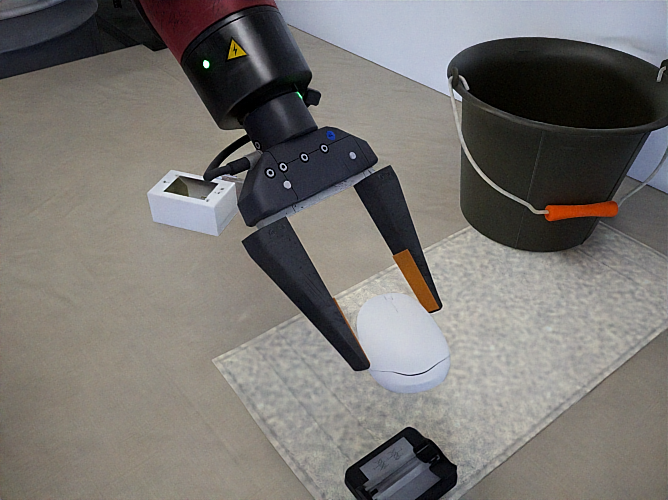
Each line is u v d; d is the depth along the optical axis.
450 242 0.912
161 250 0.895
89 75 1.385
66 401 0.683
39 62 1.470
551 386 0.703
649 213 0.984
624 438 0.654
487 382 0.706
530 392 0.696
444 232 0.938
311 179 0.410
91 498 0.594
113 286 0.833
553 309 0.803
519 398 0.689
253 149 1.130
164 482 0.608
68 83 1.349
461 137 0.798
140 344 0.751
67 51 1.527
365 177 0.451
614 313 0.798
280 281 0.390
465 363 0.728
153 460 0.627
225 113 0.403
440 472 0.591
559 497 0.601
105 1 4.129
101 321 0.781
